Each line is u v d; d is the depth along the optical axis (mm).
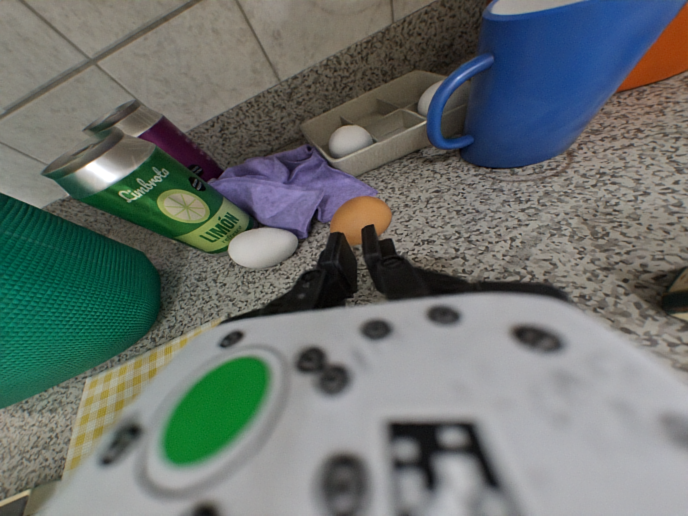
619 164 140
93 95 211
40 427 173
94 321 141
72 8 167
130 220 142
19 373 128
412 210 173
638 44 95
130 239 303
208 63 217
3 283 109
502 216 146
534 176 155
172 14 185
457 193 168
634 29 89
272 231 162
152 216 138
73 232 162
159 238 278
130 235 309
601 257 116
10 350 115
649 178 130
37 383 146
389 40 242
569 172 148
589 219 128
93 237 176
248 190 190
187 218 150
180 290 209
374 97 251
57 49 181
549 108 120
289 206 187
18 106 201
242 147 291
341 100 280
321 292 76
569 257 120
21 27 167
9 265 114
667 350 90
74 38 179
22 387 142
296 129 293
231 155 295
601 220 125
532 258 126
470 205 159
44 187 263
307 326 51
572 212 133
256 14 199
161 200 133
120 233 324
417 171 195
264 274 186
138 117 162
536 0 120
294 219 176
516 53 104
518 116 128
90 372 188
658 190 124
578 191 139
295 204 183
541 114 123
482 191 162
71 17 171
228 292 188
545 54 100
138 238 297
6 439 177
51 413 177
